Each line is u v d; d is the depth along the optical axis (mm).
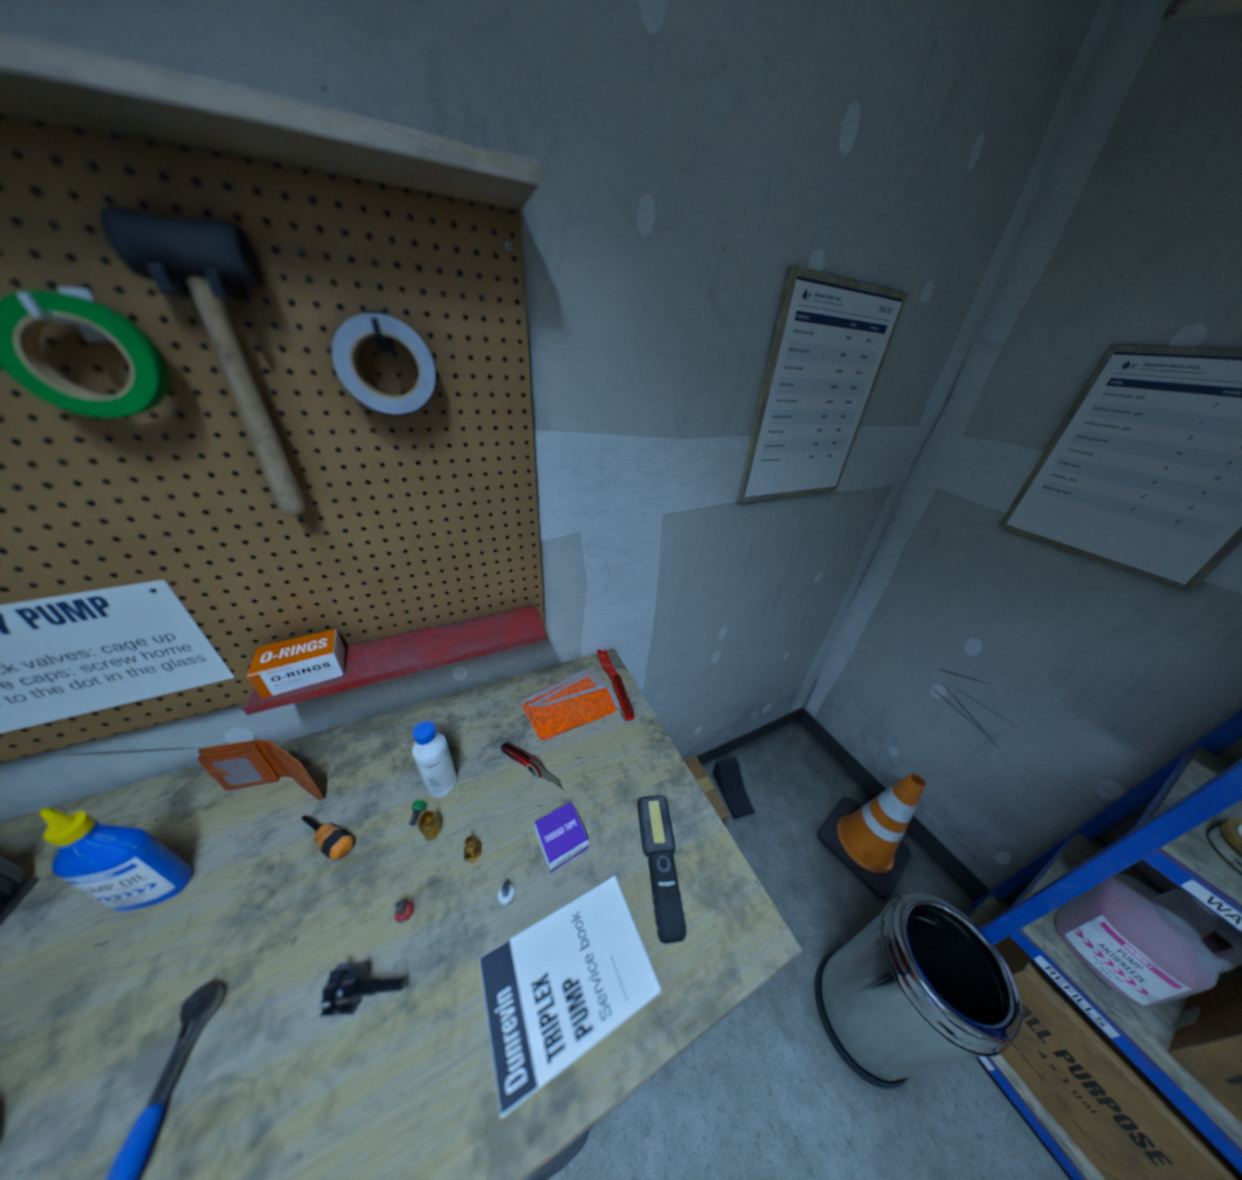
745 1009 1067
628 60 484
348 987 441
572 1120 397
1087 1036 779
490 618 778
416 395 502
